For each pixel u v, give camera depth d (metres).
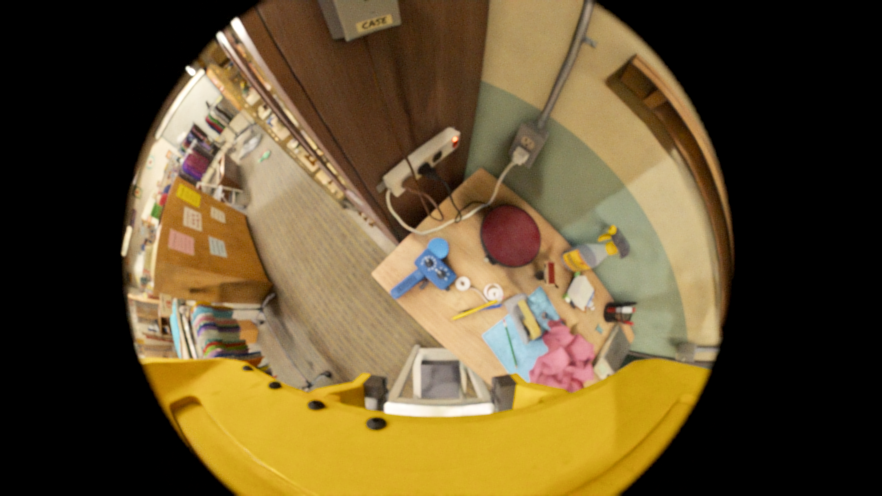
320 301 1.448
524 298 0.446
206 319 0.579
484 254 0.536
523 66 0.201
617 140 0.174
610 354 0.387
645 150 0.127
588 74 0.117
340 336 1.375
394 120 0.262
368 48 0.110
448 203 0.578
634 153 0.156
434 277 0.493
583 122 0.212
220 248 0.979
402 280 0.507
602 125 0.180
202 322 0.526
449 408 0.487
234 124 3.054
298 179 1.769
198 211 0.794
